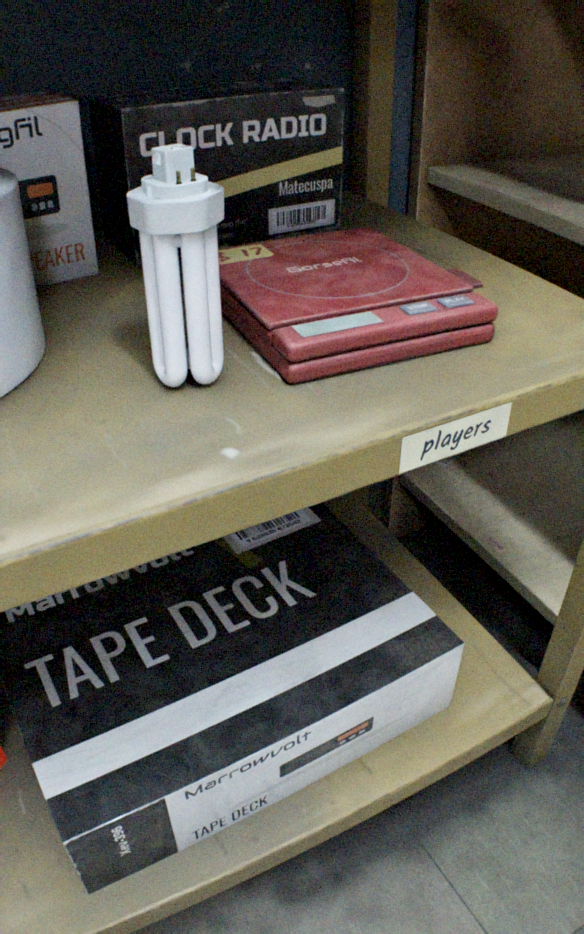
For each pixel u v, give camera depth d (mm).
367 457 359
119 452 350
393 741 634
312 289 442
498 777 736
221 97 517
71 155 488
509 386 399
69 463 343
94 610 645
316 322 404
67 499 320
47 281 528
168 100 511
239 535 727
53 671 588
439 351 428
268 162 564
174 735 539
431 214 783
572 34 740
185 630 626
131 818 489
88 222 520
